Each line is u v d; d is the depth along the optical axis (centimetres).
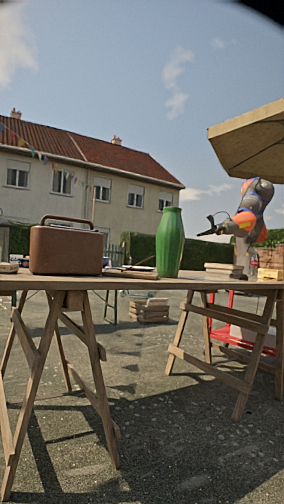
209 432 118.0
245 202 163.9
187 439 112.6
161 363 199.2
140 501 78.7
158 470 93.4
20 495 76.4
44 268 79.3
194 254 926.5
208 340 193.8
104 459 97.9
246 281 116.2
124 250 825.0
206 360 200.3
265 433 116.4
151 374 179.1
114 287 77.9
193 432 117.8
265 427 121.3
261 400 148.3
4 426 84.2
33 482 82.8
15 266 81.2
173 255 103.1
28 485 81.2
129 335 264.2
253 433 116.8
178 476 90.5
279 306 136.4
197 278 113.4
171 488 84.7
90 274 88.2
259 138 268.7
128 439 111.1
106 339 246.9
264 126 246.5
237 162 327.9
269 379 177.5
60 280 70.2
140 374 178.0
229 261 1023.4
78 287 72.5
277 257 866.5
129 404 140.0
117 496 80.3
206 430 119.5
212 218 158.3
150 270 140.3
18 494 76.7
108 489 83.1
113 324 296.8
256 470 92.4
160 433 116.4
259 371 191.4
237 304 508.8
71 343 229.4
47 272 80.0
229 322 146.5
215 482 87.3
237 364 204.3
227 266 173.3
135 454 101.8
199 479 88.9
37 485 81.7
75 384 157.8
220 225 157.5
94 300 446.4
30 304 378.2
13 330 126.7
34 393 75.1
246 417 130.6
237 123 209.9
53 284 69.1
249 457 100.3
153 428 120.0
